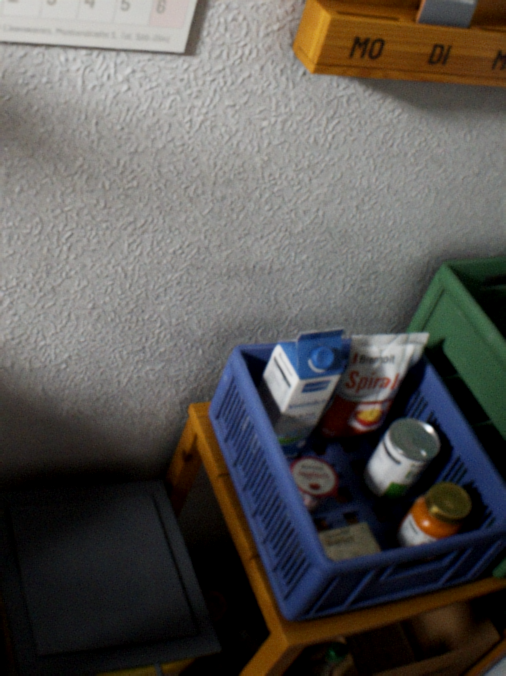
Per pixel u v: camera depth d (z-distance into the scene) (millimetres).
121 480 1244
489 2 966
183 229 1037
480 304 1246
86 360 1117
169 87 925
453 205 1151
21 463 1205
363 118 1021
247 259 1093
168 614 1027
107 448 1235
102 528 1140
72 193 965
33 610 996
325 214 1089
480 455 1000
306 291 1158
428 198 1128
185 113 948
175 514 1303
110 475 1277
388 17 905
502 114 1085
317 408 1062
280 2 906
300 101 982
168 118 946
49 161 935
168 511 1194
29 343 1073
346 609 894
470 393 1206
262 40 925
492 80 969
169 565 1101
